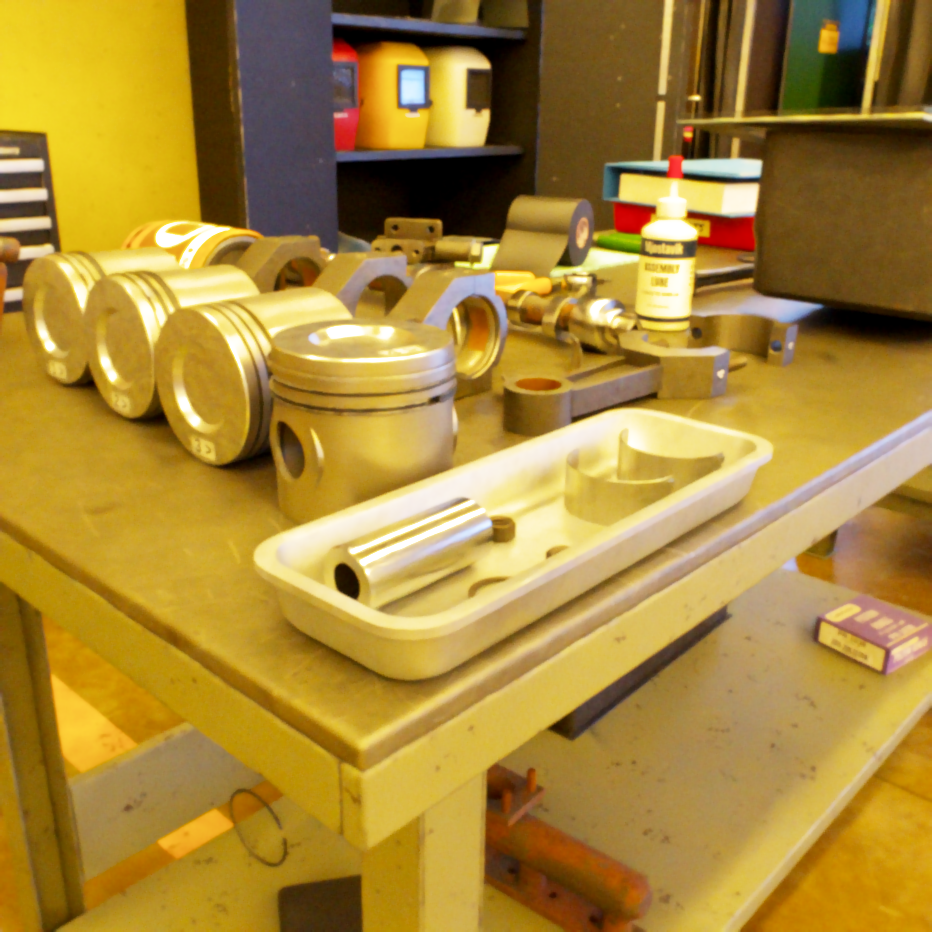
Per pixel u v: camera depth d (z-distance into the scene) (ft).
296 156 7.928
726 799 3.940
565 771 4.089
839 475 1.896
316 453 1.504
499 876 3.476
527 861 3.320
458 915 1.742
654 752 4.218
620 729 4.369
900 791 5.208
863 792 5.196
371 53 9.450
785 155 2.865
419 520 1.333
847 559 7.863
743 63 18.984
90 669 6.181
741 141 19.641
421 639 1.110
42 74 8.857
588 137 10.336
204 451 1.822
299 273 3.538
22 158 7.700
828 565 7.755
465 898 1.745
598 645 1.367
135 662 1.387
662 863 3.603
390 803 1.108
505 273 3.575
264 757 1.196
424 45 11.296
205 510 1.629
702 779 4.054
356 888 3.333
